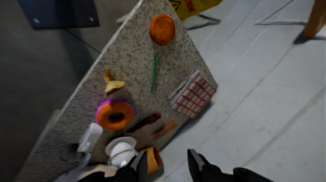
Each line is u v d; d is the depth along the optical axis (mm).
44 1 670
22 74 802
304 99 311
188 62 346
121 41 234
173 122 453
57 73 899
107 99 287
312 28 336
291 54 380
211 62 607
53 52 822
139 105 345
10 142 991
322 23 326
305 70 337
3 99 821
